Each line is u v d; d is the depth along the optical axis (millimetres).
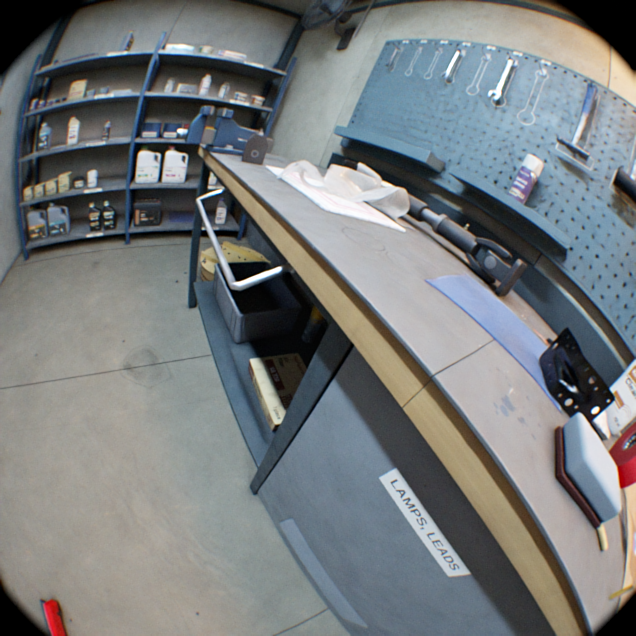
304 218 301
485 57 356
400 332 177
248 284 322
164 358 1051
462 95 514
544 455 129
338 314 233
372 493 260
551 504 94
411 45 545
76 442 595
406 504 216
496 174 542
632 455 94
